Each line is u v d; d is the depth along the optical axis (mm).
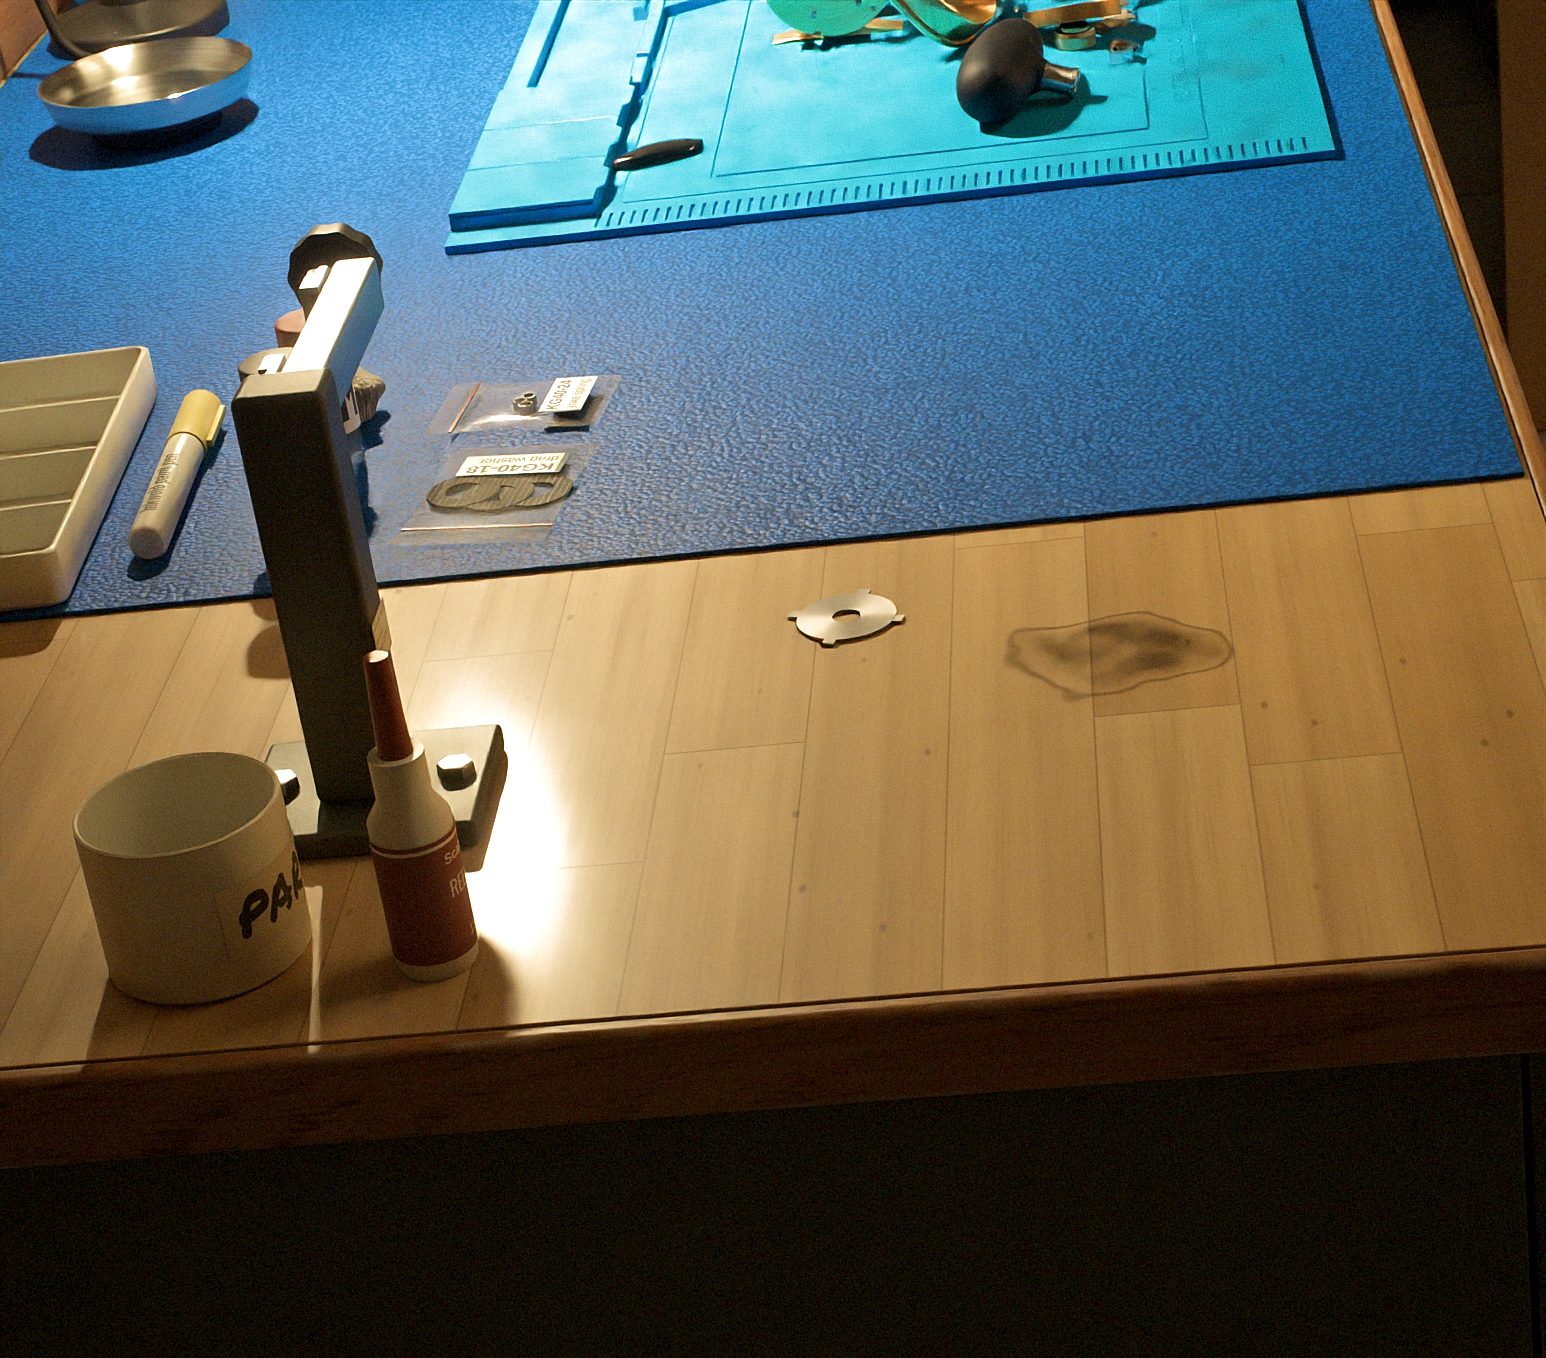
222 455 1320
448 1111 934
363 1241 981
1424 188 1403
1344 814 969
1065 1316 978
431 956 949
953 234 1431
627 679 1106
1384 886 932
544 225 1499
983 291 1367
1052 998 906
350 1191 973
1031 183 1462
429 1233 978
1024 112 1548
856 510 1195
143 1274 992
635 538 1199
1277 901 933
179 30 1846
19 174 1684
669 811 1024
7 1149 949
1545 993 894
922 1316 982
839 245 1438
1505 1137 940
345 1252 983
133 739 1115
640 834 1013
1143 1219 961
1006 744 1033
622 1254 978
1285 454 1188
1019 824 989
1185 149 1474
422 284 1464
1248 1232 961
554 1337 993
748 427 1275
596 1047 921
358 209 1566
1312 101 1507
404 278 1474
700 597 1154
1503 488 1145
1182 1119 944
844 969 931
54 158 1700
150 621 1196
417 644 1151
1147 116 1523
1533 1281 975
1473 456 1166
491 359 1374
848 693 1076
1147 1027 907
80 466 1294
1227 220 1401
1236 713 1031
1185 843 967
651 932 962
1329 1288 968
